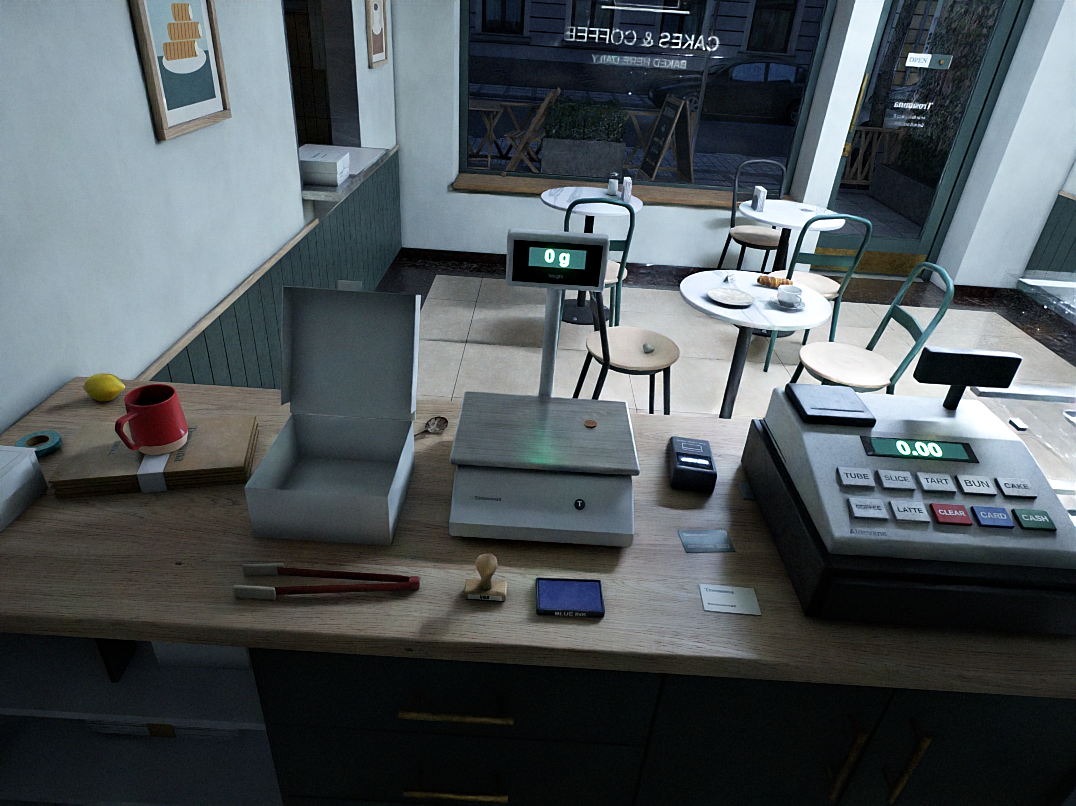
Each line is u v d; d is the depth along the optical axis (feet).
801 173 15.853
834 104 14.583
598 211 12.278
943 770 3.563
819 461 3.493
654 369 8.978
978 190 15.805
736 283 9.383
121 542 3.464
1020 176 15.230
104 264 5.180
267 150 8.111
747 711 3.360
